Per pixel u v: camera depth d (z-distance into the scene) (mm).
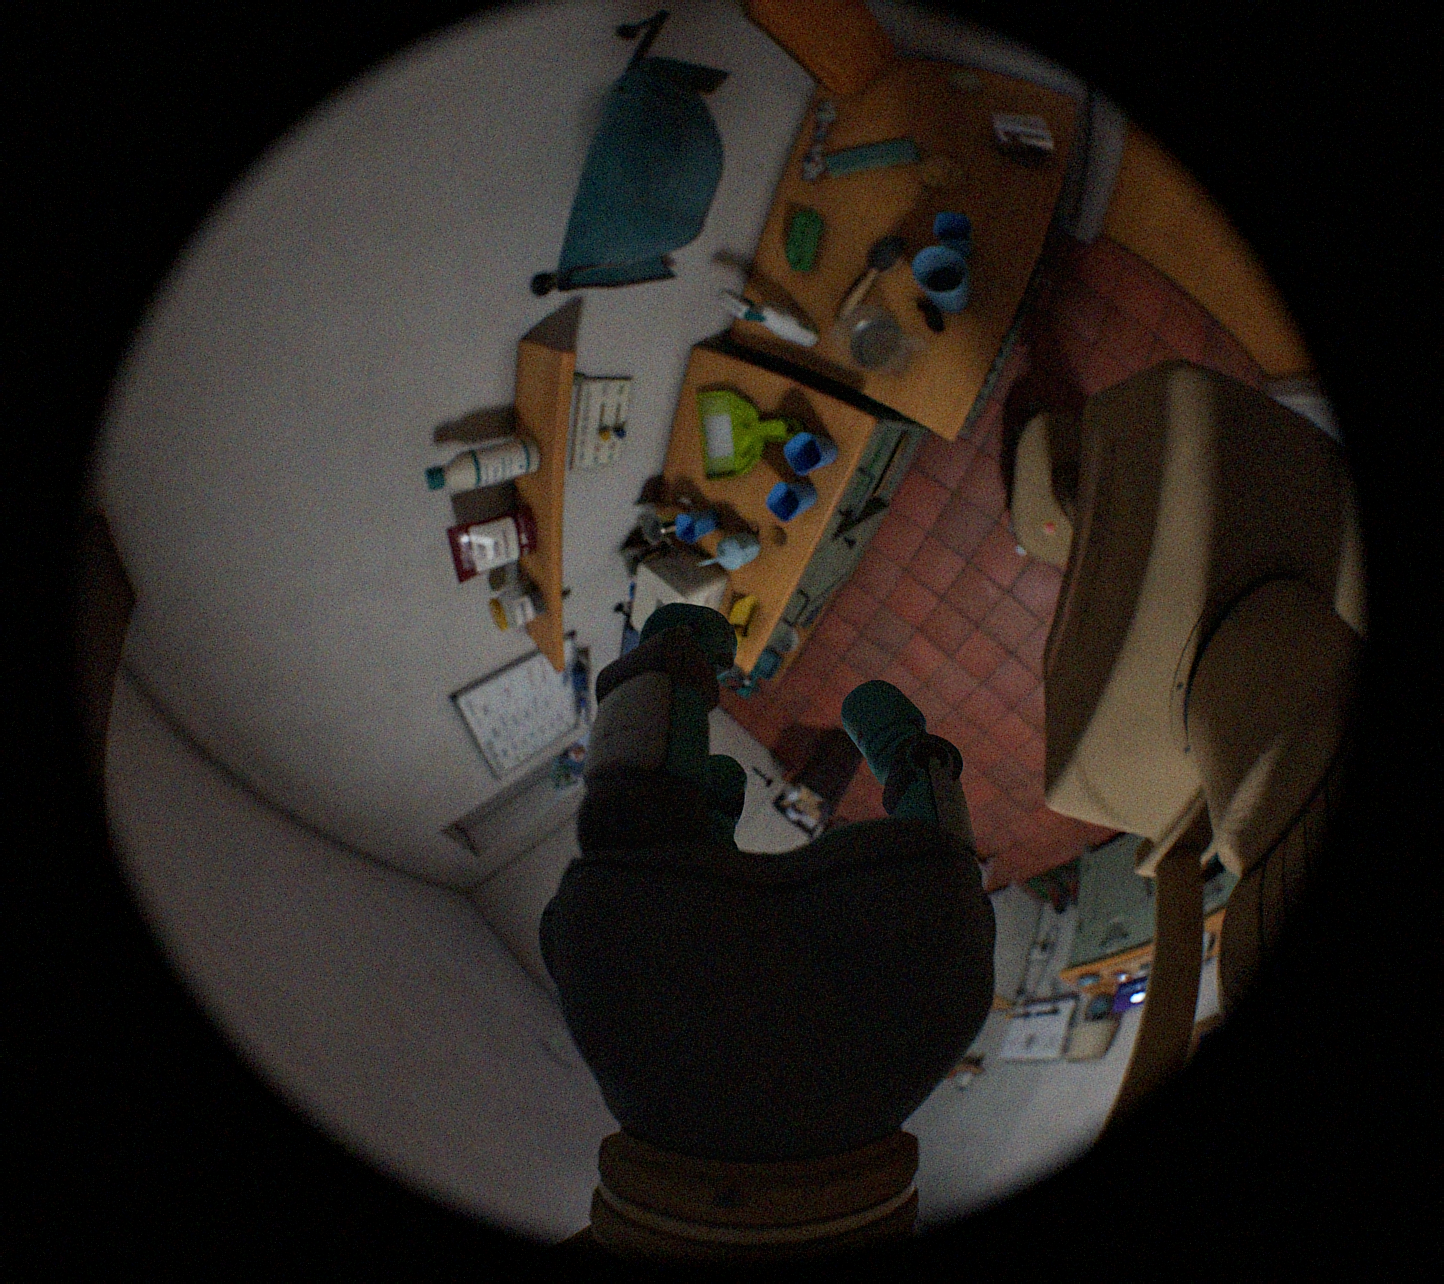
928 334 523
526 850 1998
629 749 64
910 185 354
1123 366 579
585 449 722
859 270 531
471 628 780
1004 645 1294
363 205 128
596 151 230
